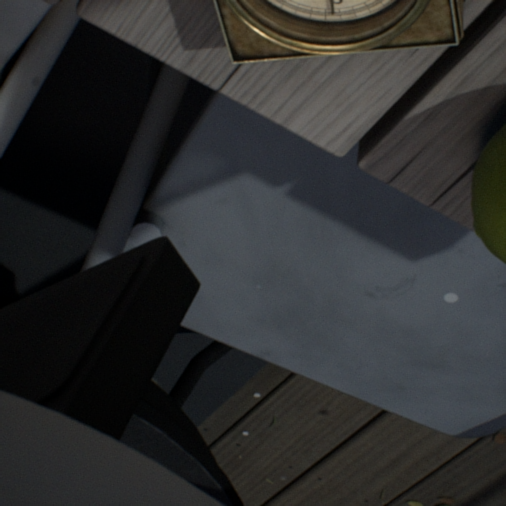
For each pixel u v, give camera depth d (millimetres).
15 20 792
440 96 444
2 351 86
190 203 894
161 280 85
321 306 960
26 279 1655
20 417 60
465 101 445
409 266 921
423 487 1928
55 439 60
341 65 438
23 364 82
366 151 468
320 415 1818
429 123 453
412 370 1005
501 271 918
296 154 854
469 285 931
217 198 889
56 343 81
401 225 893
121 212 876
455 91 442
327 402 1795
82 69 1399
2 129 802
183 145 860
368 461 1890
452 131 455
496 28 422
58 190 1534
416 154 464
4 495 55
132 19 431
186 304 86
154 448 1131
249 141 849
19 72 812
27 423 60
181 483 63
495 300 940
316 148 849
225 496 1186
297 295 953
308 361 1007
